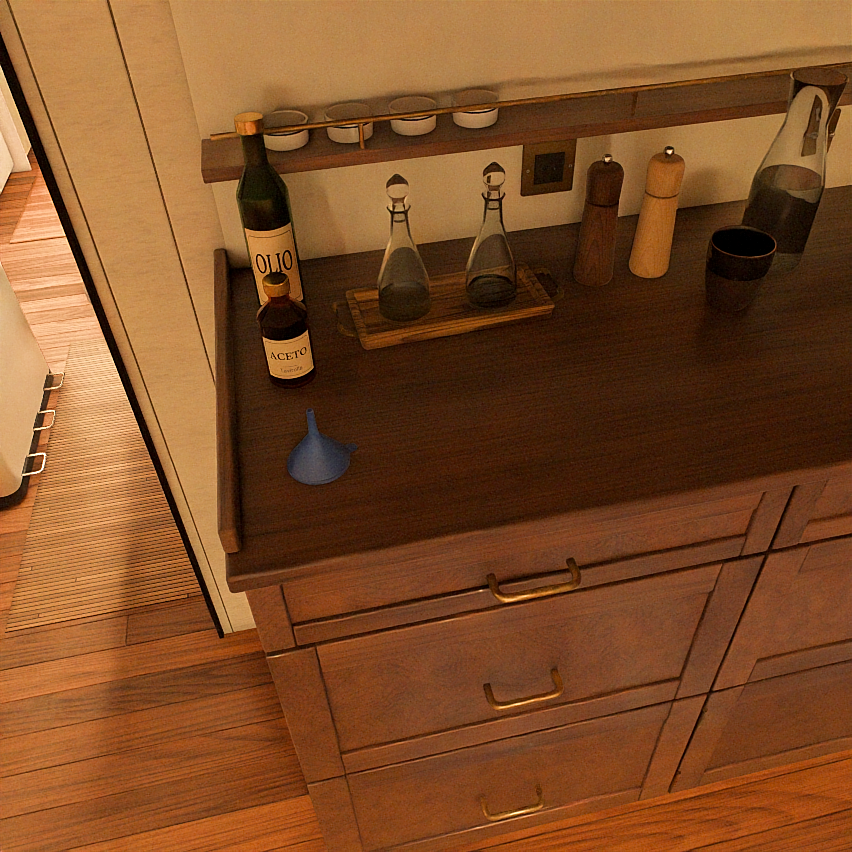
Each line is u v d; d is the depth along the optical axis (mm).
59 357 2573
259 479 825
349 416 896
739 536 886
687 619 992
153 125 1009
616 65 1076
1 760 1548
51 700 1642
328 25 966
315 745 988
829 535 920
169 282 1159
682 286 1078
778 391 902
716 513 841
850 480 854
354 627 838
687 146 1182
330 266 1153
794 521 883
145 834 1433
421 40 1001
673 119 1037
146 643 1739
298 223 1130
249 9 936
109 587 1853
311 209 1120
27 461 2135
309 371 932
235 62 972
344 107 1018
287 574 740
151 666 1695
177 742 1564
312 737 973
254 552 751
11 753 1559
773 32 1093
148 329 1203
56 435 2273
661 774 1302
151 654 1717
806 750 1375
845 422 859
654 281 1090
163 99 991
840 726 1351
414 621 855
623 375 935
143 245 1113
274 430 883
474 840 1321
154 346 1225
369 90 1028
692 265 1119
